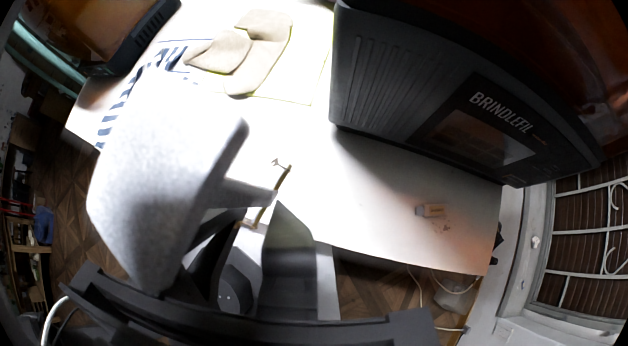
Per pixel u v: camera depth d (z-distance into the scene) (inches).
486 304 27.34
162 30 15.46
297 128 12.22
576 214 16.50
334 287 15.54
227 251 4.52
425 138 8.51
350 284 36.14
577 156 3.66
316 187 11.49
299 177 11.63
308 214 11.21
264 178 11.69
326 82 12.80
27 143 39.68
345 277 36.47
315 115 12.34
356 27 4.37
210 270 3.84
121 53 12.24
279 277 2.65
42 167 47.16
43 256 37.17
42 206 36.58
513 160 6.74
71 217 40.74
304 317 2.14
